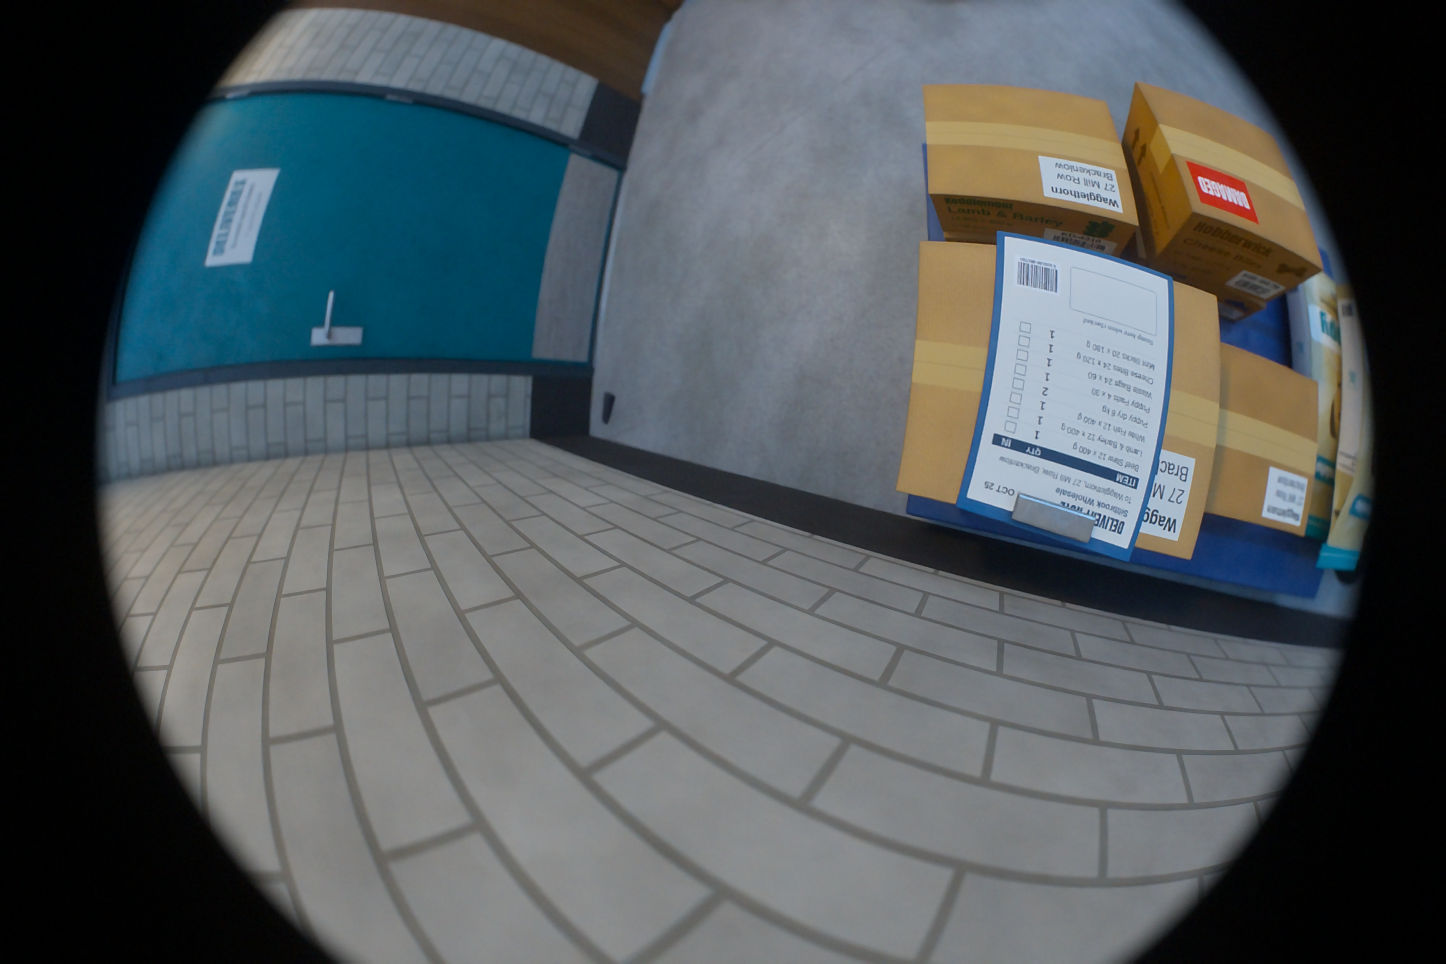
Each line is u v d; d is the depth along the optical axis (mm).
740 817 160
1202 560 312
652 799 167
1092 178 249
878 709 259
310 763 76
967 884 90
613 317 1406
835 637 366
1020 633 353
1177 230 178
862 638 365
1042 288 294
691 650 328
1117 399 258
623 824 144
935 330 381
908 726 236
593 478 882
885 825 148
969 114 329
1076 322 277
